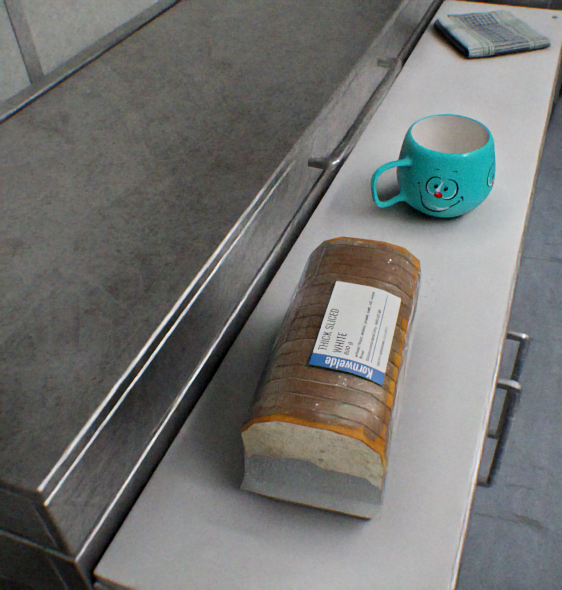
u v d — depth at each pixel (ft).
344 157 2.753
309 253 2.647
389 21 3.544
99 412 1.622
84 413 1.613
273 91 2.920
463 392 2.103
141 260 2.052
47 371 1.718
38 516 1.552
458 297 2.436
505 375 5.837
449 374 2.160
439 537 1.743
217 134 2.640
